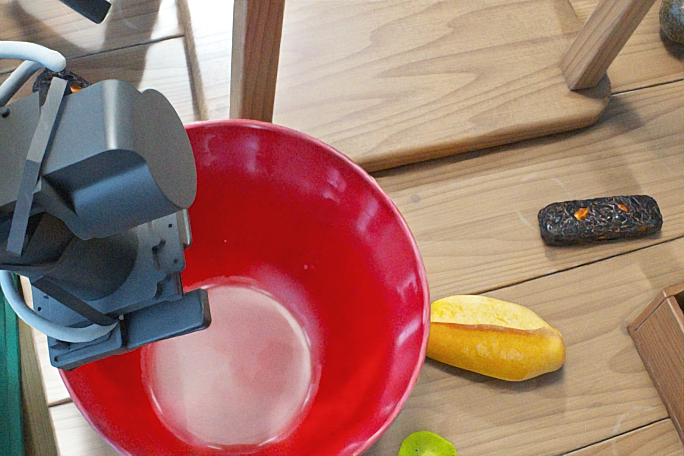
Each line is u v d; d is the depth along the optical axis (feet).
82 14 3.121
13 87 1.693
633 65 3.698
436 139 3.338
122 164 1.577
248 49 2.700
